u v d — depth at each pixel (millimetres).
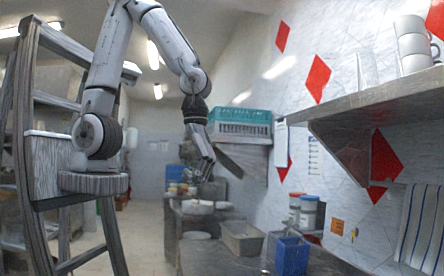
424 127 612
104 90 667
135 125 7723
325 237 1119
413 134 659
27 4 1455
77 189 606
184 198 2991
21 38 558
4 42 2809
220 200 3089
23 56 552
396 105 477
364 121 724
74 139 632
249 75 2476
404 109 502
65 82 2995
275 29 1833
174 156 7914
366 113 601
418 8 571
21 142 534
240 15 2781
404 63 448
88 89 647
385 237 739
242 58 2746
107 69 660
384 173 789
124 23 673
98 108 662
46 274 515
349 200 979
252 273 984
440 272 419
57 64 3912
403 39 439
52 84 2955
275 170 1783
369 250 809
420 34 406
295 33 1509
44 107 3702
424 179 602
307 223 1153
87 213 3941
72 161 625
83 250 3054
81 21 2728
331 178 1126
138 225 4753
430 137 587
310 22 1316
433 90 331
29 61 565
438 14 493
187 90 626
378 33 796
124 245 3540
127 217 5287
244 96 2623
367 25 853
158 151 7828
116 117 981
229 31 3218
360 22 895
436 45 411
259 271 991
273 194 1789
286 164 1585
